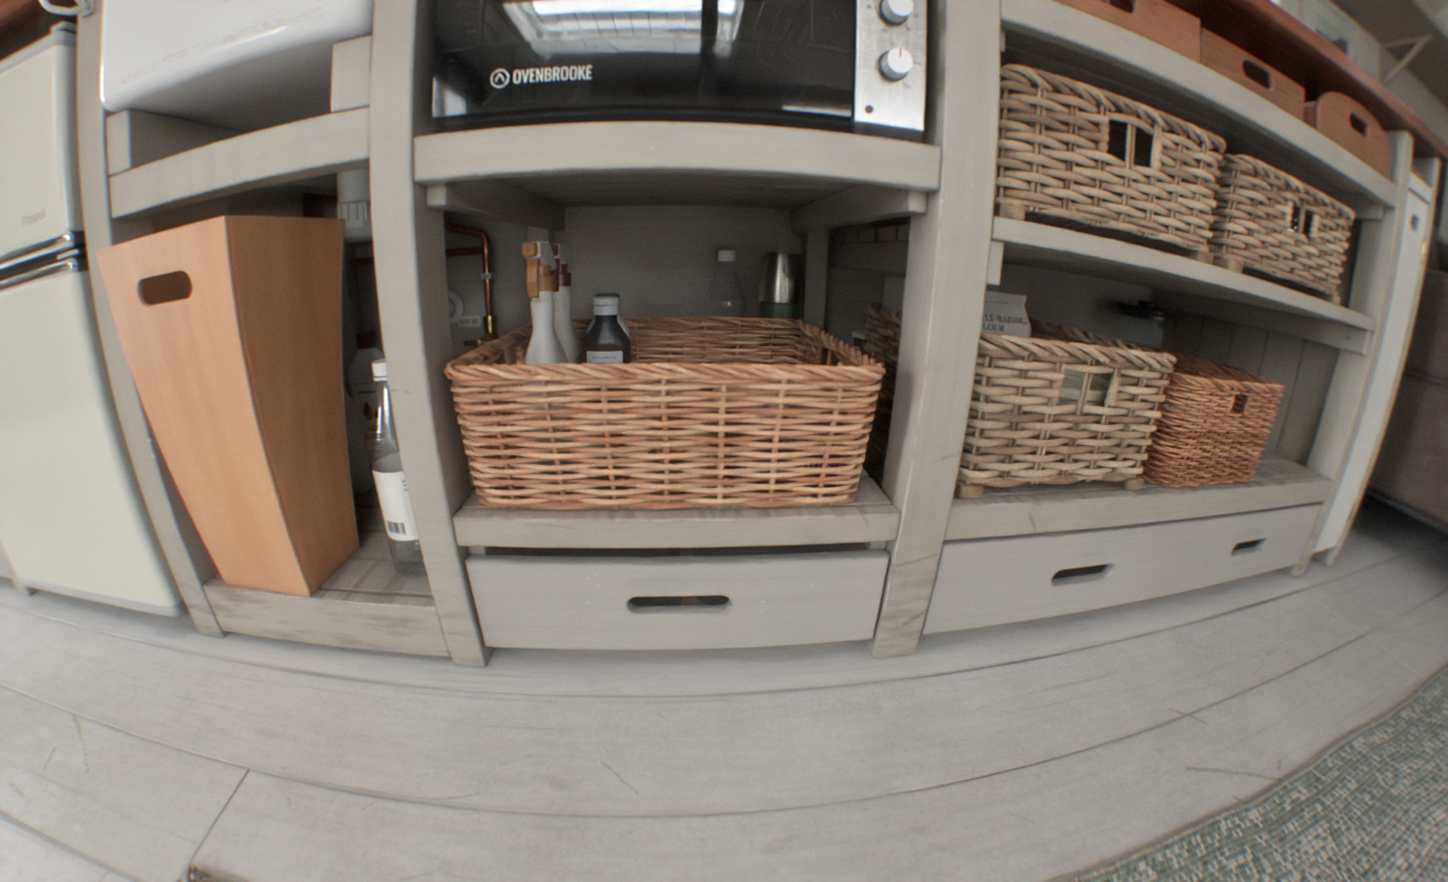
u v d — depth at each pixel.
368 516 0.738
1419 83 0.833
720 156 0.415
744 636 0.599
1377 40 0.787
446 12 0.351
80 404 0.396
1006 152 0.450
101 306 0.376
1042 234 0.457
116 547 0.466
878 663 0.618
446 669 0.572
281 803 0.356
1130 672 0.561
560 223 0.898
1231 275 0.484
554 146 0.399
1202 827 0.333
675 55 0.389
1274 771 0.367
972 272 0.465
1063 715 0.511
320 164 0.377
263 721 0.440
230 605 0.529
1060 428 0.550
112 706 0.383
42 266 0.335
